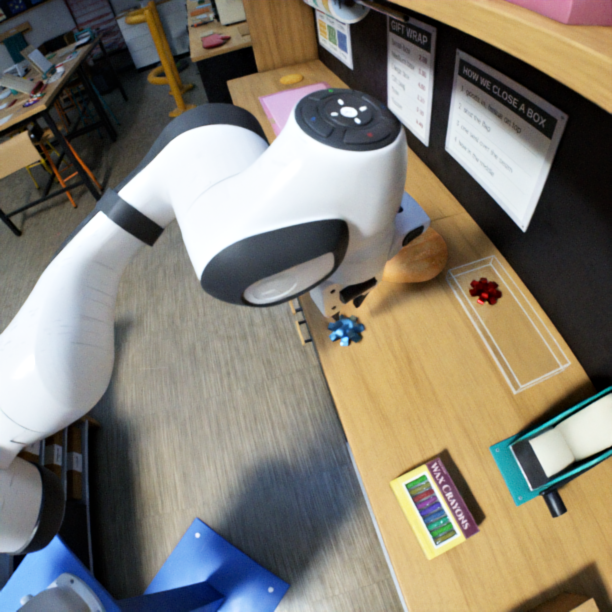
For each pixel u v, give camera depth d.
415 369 0.601
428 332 0.638
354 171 0.210
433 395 0.570
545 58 0.167
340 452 1.381
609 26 0.164
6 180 3.362
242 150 0.252
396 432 0.545
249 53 1.884
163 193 0.294
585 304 0.512
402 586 0.415
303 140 0.206
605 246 0.440
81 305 0.286
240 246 0.224
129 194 0.285
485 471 0.488
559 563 0.392
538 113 0.472
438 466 0.474
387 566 1.112
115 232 0.295
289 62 1.463
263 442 1.442
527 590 0.381
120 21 3.958
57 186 2.978
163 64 2.943
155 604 0.762
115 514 1.309
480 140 0.645
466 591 0.397
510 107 0.527
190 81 3.972
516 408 0.534
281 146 0.215
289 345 1.691
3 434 0.262
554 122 0.449
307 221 0.232
